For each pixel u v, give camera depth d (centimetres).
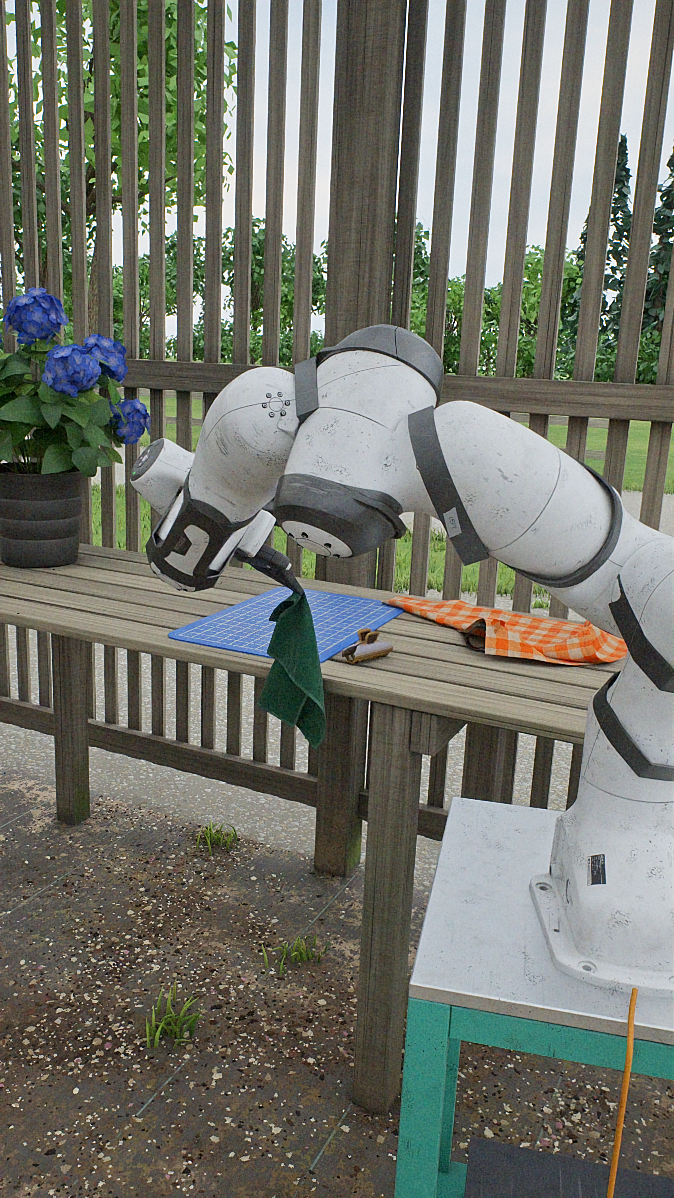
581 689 146.4
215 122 216.6
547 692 144.4
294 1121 157.1
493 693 142.9
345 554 83.1
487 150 191.0
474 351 200.4
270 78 208.6
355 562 212.8
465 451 75.6
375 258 196.6
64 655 240.4
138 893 221.1
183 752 253.8
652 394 183.0
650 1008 82.3
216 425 88.5
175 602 186.9
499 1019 83.4
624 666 88.1
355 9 188.2
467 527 79.2
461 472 76.0
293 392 86.2
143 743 259.5
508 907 96.7
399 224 202.1
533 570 82.6
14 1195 141.2
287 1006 184.9
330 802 228.8
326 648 160.5
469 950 89.3
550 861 100.9
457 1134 155.9
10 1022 177.2
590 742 93.4
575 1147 154.4
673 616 81.3
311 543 82.0
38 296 198.3
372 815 148.2
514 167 189.3
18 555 209.3
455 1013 84.3
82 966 194.2
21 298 197.8
